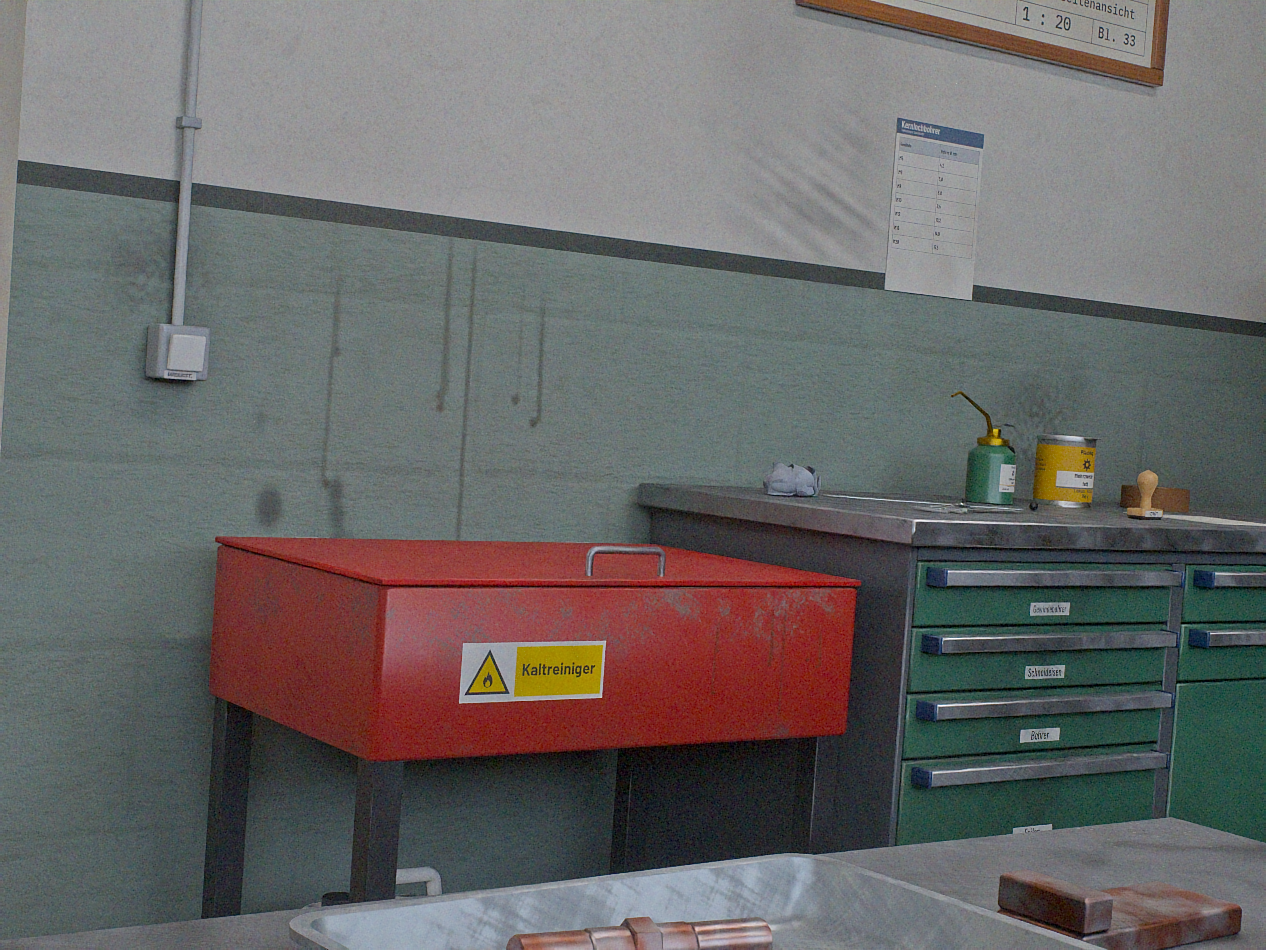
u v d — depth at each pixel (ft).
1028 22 11.274
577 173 9.579
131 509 8.365
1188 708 9.467
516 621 7.352
